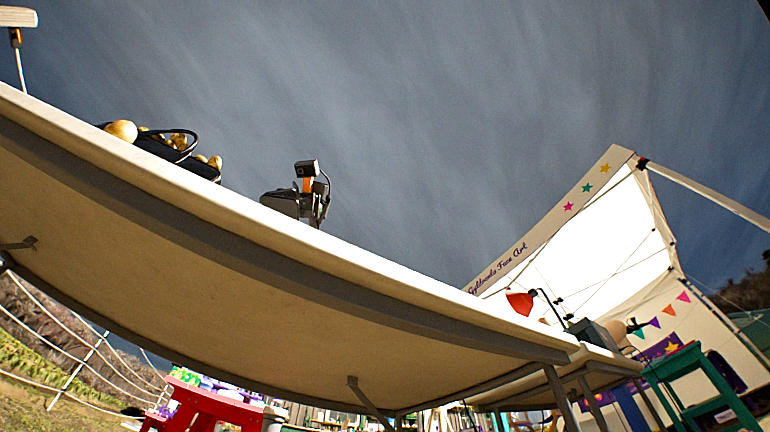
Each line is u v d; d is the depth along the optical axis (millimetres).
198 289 295
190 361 552
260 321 337
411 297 272
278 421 1192
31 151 121
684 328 1631
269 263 216
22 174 167
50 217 220
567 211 1492
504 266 1914
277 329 350
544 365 390
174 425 1098
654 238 1786
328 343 369
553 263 2967
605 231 1999
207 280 278
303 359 431
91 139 159
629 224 1783
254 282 271
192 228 193
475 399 676
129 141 214
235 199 223
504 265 1919
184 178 203
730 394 425
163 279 289
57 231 241
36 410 827
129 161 174
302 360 436
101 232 233
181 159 439
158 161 197
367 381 506
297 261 238
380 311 244
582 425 2230
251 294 289
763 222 383
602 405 2102
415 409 670
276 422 1185
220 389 1332
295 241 229
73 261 295
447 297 289
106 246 252
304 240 235
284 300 291
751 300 25032
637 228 1783
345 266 245
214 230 206
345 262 245
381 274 259
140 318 415
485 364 425
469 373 461
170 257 253
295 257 237
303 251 232
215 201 206
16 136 115
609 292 2601
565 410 305
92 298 397
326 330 337
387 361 411
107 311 434
